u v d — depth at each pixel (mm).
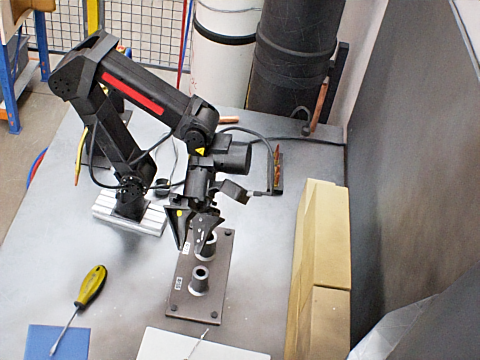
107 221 1213
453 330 93
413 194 855
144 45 3060
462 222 645
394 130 1027
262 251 1211
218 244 1195
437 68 824
